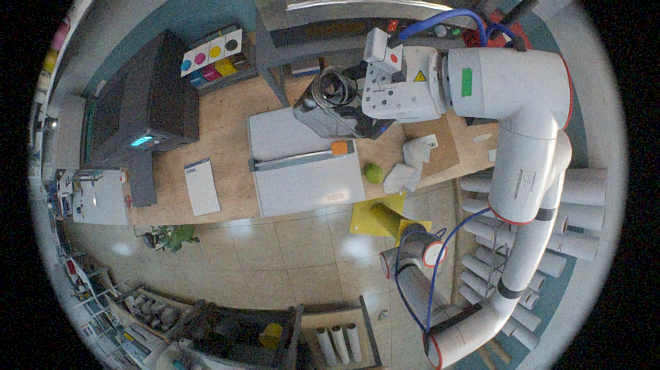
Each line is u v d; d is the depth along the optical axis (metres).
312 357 1.412
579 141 0.337
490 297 0.238
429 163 0.624
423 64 0.173
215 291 1.450
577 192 0.271
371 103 0.225
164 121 0.426
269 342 1.166
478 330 0.182
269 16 0.221
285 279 1.457
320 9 0.228
